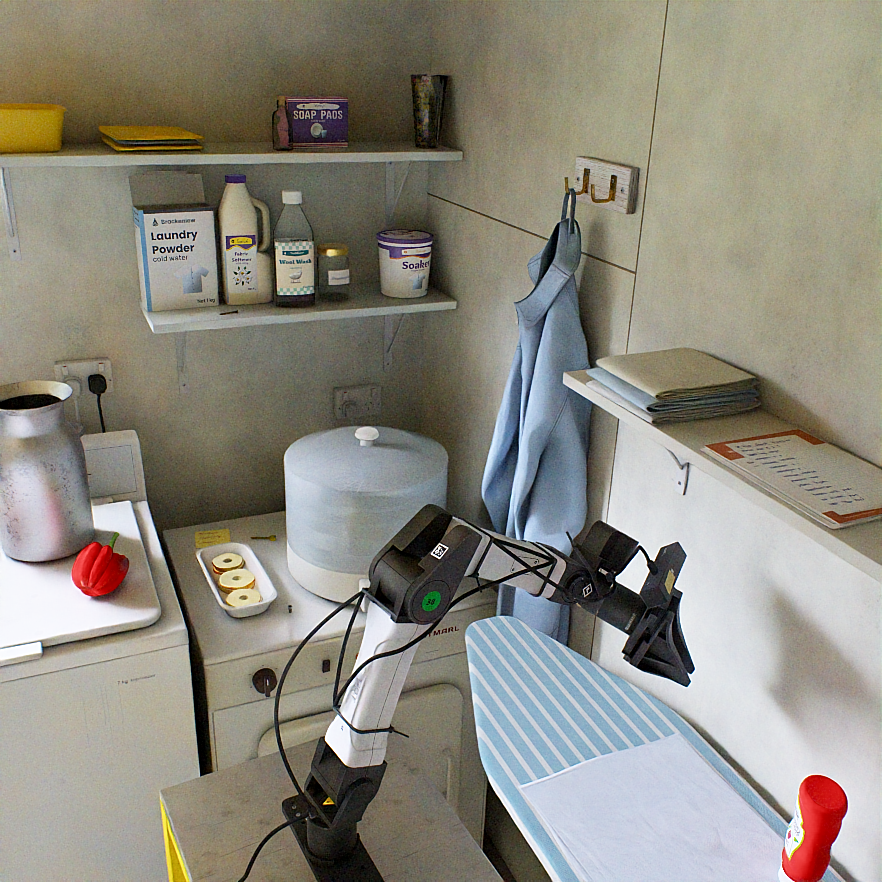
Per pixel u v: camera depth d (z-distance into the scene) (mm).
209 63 1880
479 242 1954
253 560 1927
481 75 1849
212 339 2097
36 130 1641
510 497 1796
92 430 2065
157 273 1879
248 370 2159
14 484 1626
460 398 2150
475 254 1979
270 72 1933
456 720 1926
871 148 1028
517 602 1740
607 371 1269
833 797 1093
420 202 2174
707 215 1289
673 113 1328
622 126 1443
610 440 1590
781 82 1135
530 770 1330
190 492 2215
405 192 2150
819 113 1088
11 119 1615
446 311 2159
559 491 1653
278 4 1891
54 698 1509
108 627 1524
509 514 1770
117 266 1956
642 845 1210
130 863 1697
